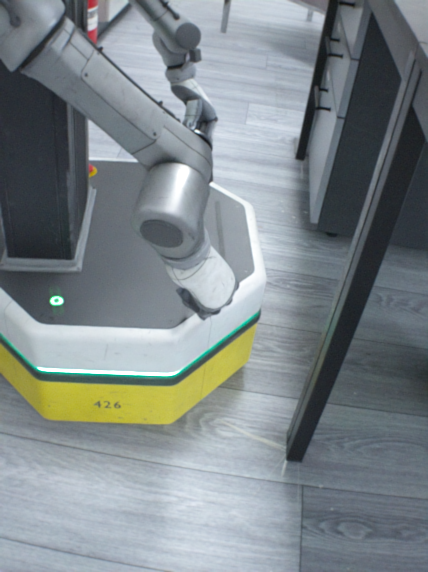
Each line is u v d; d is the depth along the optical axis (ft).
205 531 2.964
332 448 3.447
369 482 3.289
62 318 2.842
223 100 6.958
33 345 2.806
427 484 3.309
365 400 3.752
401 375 3.950
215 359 3.302
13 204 2.811
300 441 3.200
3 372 3.374
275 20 9.906
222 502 3.104
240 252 3.392
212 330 3.071
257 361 3.907
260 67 7.973
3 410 3.367
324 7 7.295
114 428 3.382
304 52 8.726
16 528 2.831
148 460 3.249
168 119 2.108
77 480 3.095
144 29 8.741
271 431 3.496
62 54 1.787
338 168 4.531
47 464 3.142
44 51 1.746
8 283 2.979
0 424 3.291
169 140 2.089
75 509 2.963
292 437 3.253
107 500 3.029
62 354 2.851
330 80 4.908
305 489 3.218
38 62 1.817
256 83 7.497
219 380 3.525
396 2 2.220
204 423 3.486
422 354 4.124
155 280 3.129
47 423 3.344
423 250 5.097
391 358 4.062
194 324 2.934
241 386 3.732
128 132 2.039
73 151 2.795
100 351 2.851
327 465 3.353
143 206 2.034
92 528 2.896
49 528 2.860
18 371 3.148
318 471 3.316
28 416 3.361
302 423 3.084
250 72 7.778
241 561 2.857
